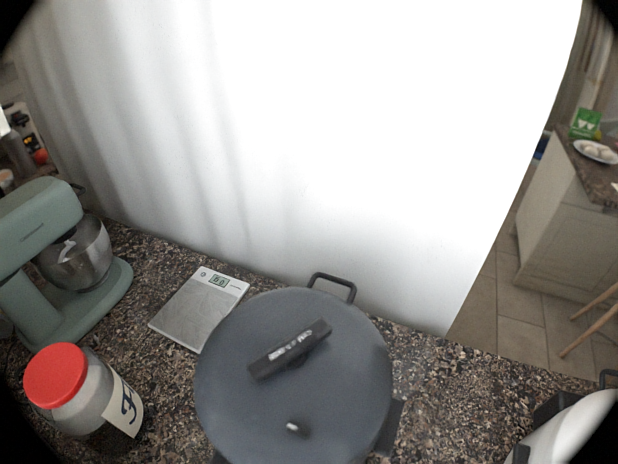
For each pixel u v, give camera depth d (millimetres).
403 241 669
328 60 498
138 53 643
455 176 532
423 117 506
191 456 525
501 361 665
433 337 722
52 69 796
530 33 374
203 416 380
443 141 505
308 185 675
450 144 502
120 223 1066
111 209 1124
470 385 627
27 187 625
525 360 1545
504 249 2220
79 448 509
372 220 682
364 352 434
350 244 746
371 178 617
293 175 684
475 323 1744
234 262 996
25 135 1449
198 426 569
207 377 409
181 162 819
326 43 483
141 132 790
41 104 913
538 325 1709
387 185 615
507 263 2110
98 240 728
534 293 1895
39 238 611
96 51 702
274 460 335
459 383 632
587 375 1434
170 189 883
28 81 877
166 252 953
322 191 664
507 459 477
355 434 357
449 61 436
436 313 770
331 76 512
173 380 641
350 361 423
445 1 396
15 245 562
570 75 3180
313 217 723
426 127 511
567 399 461
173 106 709
